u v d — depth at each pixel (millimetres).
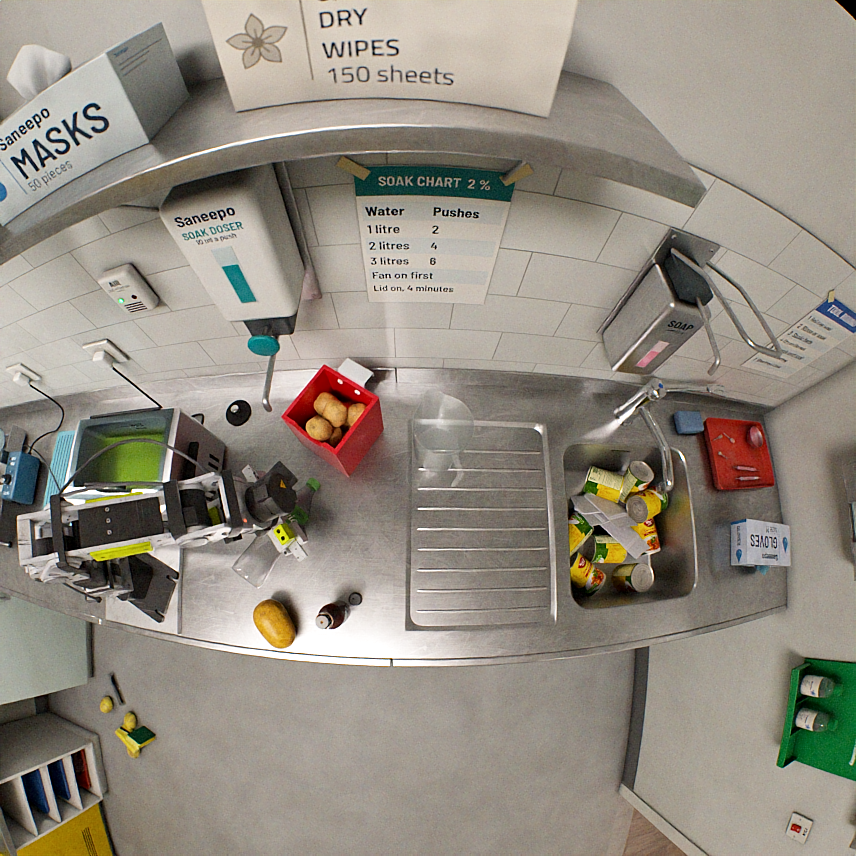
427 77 138
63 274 388
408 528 755
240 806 1309
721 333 528
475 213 384
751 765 624
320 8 92
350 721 1444
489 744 1409
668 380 734
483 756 1394
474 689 1477
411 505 771
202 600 716
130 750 1295
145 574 674
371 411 659
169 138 156
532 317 586
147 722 1403
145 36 96
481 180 335
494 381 809
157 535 401
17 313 431
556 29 91
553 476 776
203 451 689
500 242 429
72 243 338
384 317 607
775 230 272
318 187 348
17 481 694
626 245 396
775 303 402
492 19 94
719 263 373
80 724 1363
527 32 97
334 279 512
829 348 443
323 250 452
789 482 717
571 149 147
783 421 733
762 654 739
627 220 354
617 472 973
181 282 478
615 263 434
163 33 109
